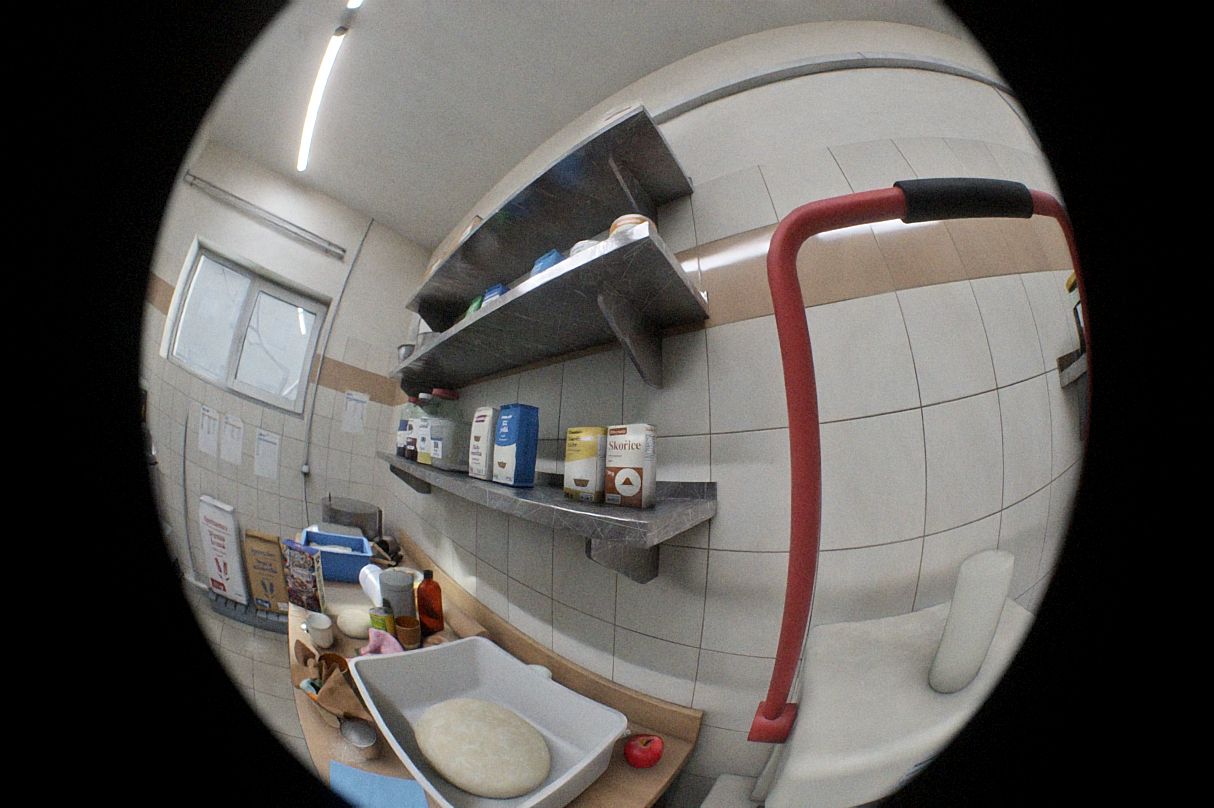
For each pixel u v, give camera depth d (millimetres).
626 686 463
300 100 530
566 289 513
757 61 670
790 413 195
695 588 466
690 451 548
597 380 728
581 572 616
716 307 587
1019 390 150
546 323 641
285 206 1048
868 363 385
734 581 431
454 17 608
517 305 567
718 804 146
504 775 165
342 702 138
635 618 511
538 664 570
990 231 198
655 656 458
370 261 1818
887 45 307
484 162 1541
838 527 356
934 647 98
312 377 1379
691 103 770
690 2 637
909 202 123
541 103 1201
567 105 1225
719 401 539
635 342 541
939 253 303
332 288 1534
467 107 1144
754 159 608
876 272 395
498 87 1067
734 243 593
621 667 487
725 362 550
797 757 78
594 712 329
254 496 798
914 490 287
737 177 623
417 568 1066
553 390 814
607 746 235
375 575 664
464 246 898
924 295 326
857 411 384
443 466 701
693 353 595
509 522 800
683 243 675
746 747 266
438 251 2195
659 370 612
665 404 605
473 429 691
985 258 218
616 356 711
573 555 641
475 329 673
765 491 448
